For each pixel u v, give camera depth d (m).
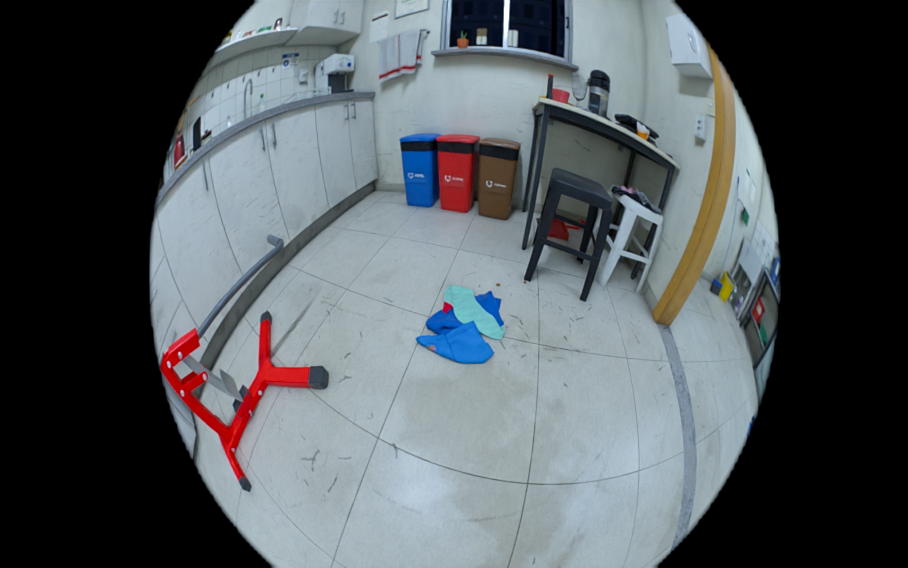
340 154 1.196
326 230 1.271
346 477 0.345
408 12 0.793
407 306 0.826
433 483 0.384
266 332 0.578
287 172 0.791
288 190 0.838
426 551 0.230
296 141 0.778
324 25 0.534
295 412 0.433
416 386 0.591
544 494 0.350
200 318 0.281
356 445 0.424
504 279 0.975
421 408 0.541
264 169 0.617
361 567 0.134
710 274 1.085
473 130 1.349
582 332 0.756
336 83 1.085
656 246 0.768
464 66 1.068
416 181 1.405
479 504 0.345
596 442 0.435
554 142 1.234
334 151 1.128
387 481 0.369
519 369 0.649
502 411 0.545
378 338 0.704
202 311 0.301
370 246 1.127
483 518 0.315
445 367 0.647
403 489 0.360
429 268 1.006
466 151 1.197
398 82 1.209
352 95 1.058
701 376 0.451
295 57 0.628
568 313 0.832
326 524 0.207
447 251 1.116
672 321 0.718
